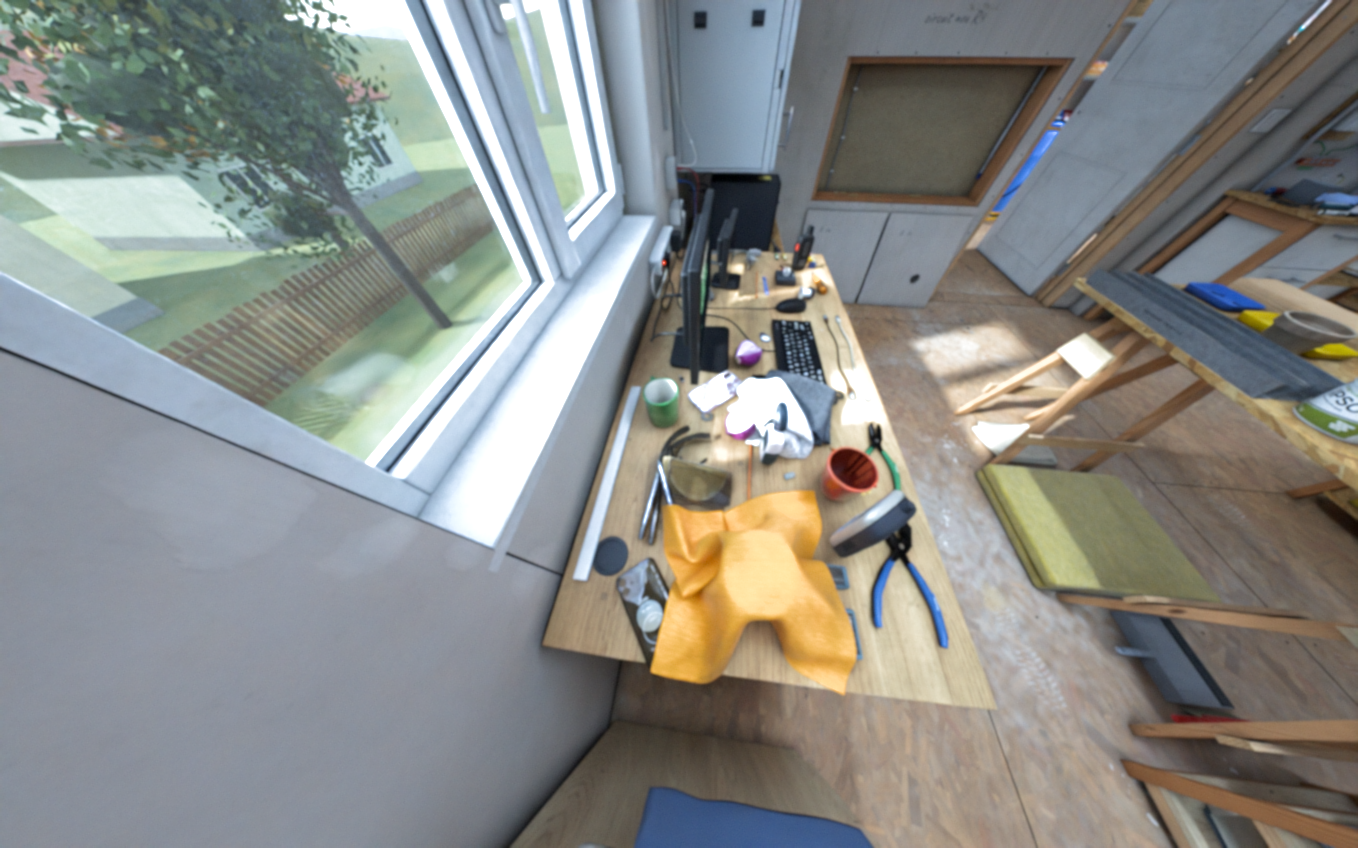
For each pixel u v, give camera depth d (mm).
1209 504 1254
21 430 94
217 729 141
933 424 1564
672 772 616
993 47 1311
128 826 117
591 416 597
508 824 395
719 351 833
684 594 451
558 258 627
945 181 1827
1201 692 879
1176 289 863
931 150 1720
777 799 564
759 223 1453
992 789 778
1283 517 1209
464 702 305
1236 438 1466
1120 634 981
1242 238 1494
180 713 130
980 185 1768
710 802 383
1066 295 2157
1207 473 1348
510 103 434
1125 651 908
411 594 241
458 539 287
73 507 104
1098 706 872
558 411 469
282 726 165
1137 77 1755
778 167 1778
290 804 170
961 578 1106
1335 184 1412
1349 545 1131
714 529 536
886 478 594
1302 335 667
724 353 827
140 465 117
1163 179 1638
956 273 2605
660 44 857
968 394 1694
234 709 146
